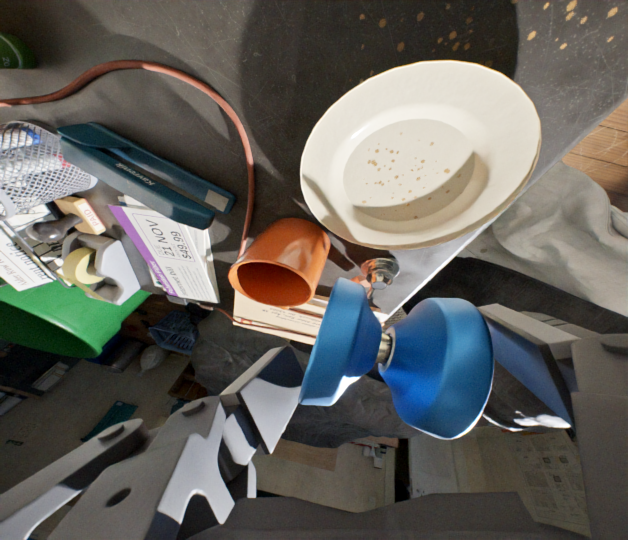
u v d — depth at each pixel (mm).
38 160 247
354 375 75
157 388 2931
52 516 2075
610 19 132
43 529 2017
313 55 166
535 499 2326
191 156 241
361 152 204
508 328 57
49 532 2011
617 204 818
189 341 2390
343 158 207
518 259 493
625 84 149
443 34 147
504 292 473
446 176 206
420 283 319
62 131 209
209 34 167
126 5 164
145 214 304
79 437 2478
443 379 63
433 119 177
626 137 682
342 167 215
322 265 256
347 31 154
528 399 405
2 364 2416
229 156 233
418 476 2574
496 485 2726
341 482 2596
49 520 2057
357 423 1398
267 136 212
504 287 474
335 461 2681
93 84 206
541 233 463
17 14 179
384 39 154
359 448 2857
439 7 140
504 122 163
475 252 518
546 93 159
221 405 60
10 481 2176
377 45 156
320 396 69
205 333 1328
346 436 2314
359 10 146
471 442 3134
